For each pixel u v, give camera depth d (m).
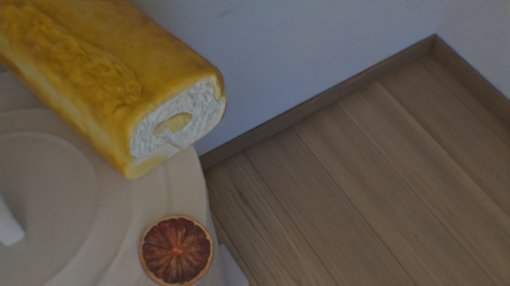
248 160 1.095
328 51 0.994
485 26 1.070
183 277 0.367
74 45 0.373
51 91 0.396
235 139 1.052
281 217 1.022
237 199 1.044
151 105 0.350
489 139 1.124
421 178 1.071
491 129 1.138
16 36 0.389
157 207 0.395
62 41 0.373
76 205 0.388
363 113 1.163
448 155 1.101
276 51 0.888
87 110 0.365
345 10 0.911
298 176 1.073
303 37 0.902
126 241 0.377
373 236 1.000
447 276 0.957
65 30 0.378
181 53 0.387
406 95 1.191
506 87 1.101
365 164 1.089
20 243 0.370
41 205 0.388
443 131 1.135
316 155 1.102
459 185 1.062
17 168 0.406
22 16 0.389
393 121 1.150
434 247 0.988
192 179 0.414
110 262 0.368
